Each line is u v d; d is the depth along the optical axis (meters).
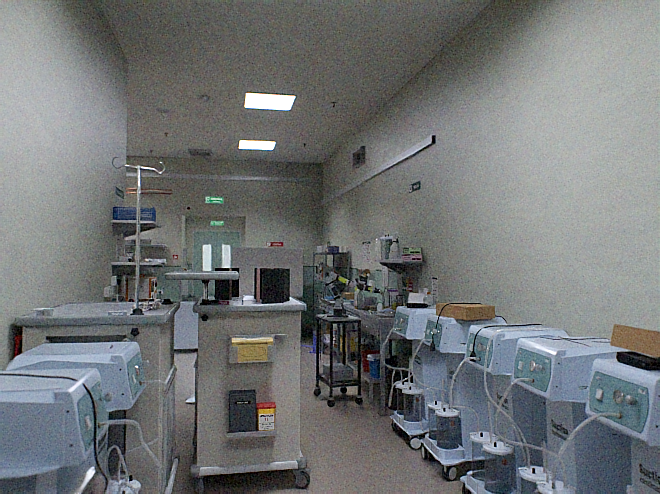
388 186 6.383
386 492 3.109
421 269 5.278
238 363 3.108
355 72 5.457
